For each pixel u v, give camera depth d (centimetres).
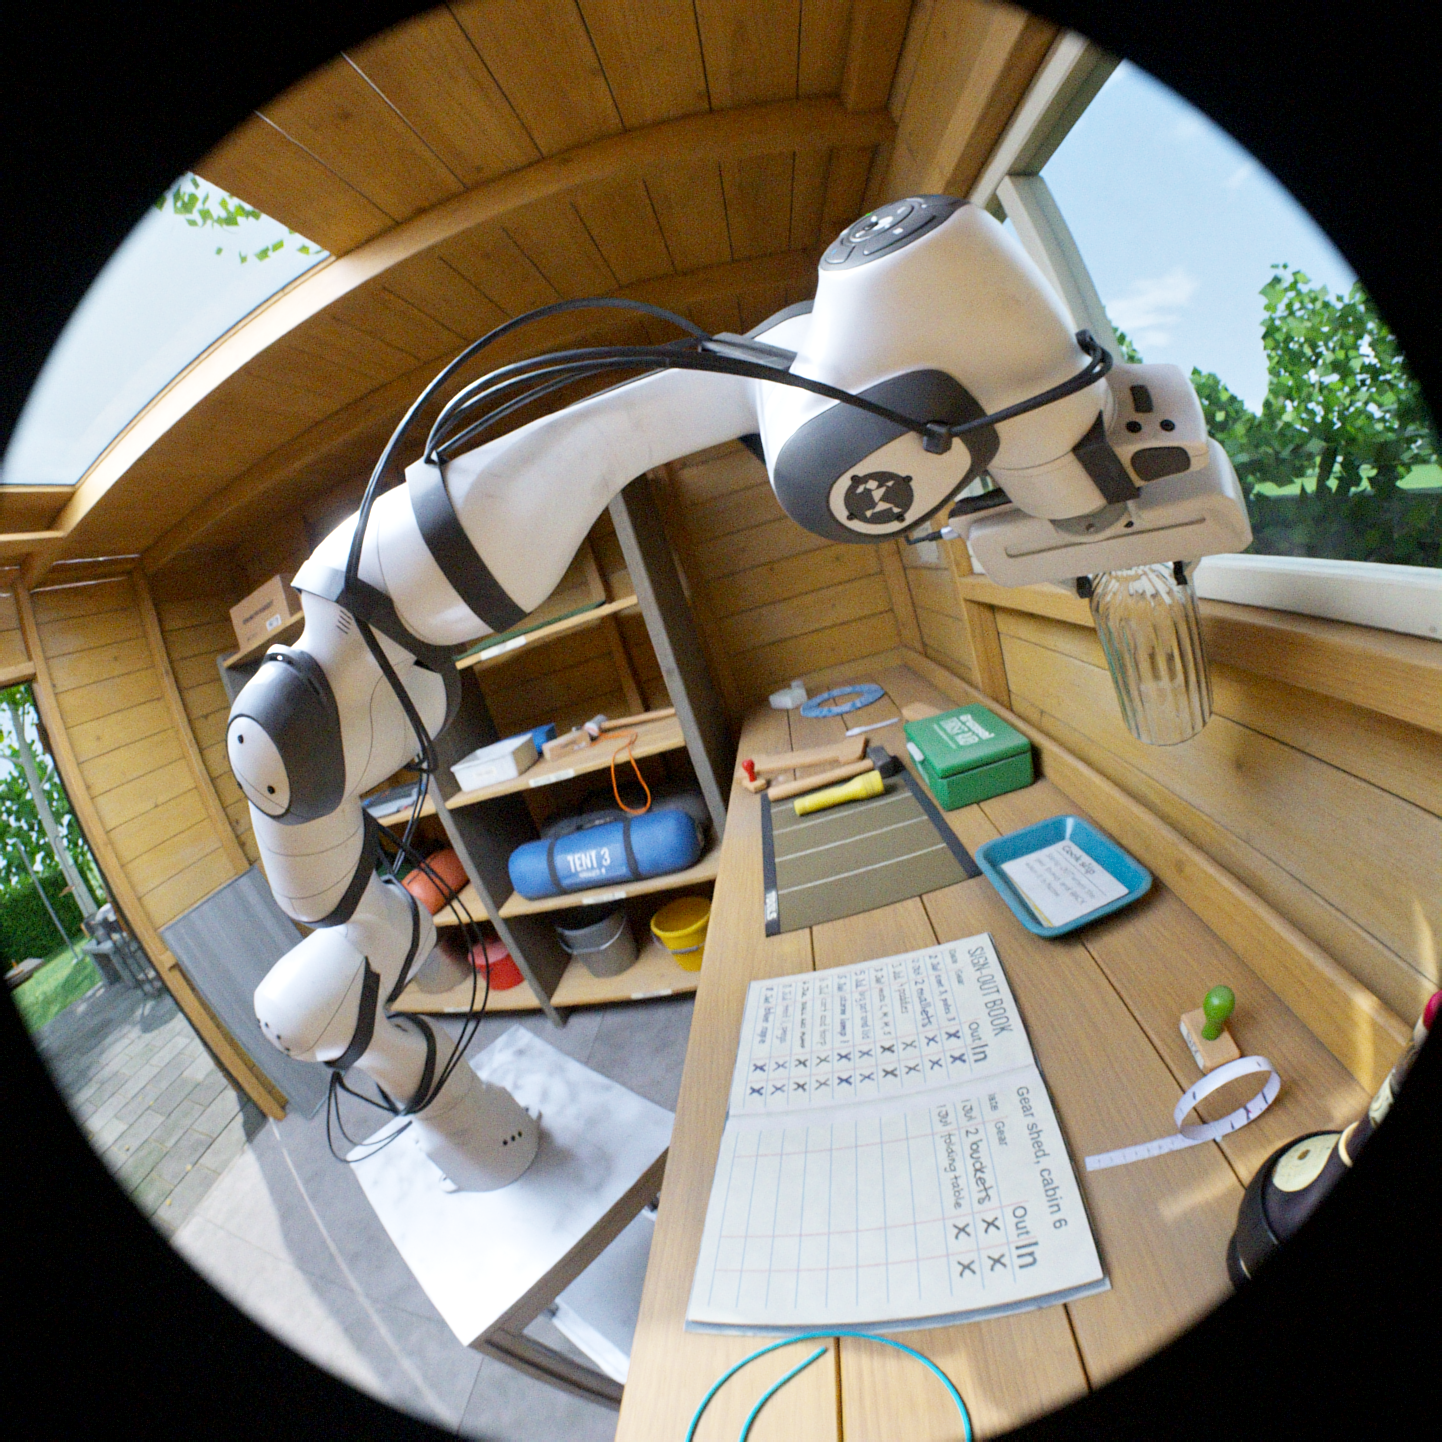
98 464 79.2
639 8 34.2
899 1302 22.0
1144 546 28.2
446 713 42.6
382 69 32.0
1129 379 20.8
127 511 110.2
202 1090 159.4
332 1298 73.4
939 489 23.0
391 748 35.0
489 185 63.1
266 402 103.5
